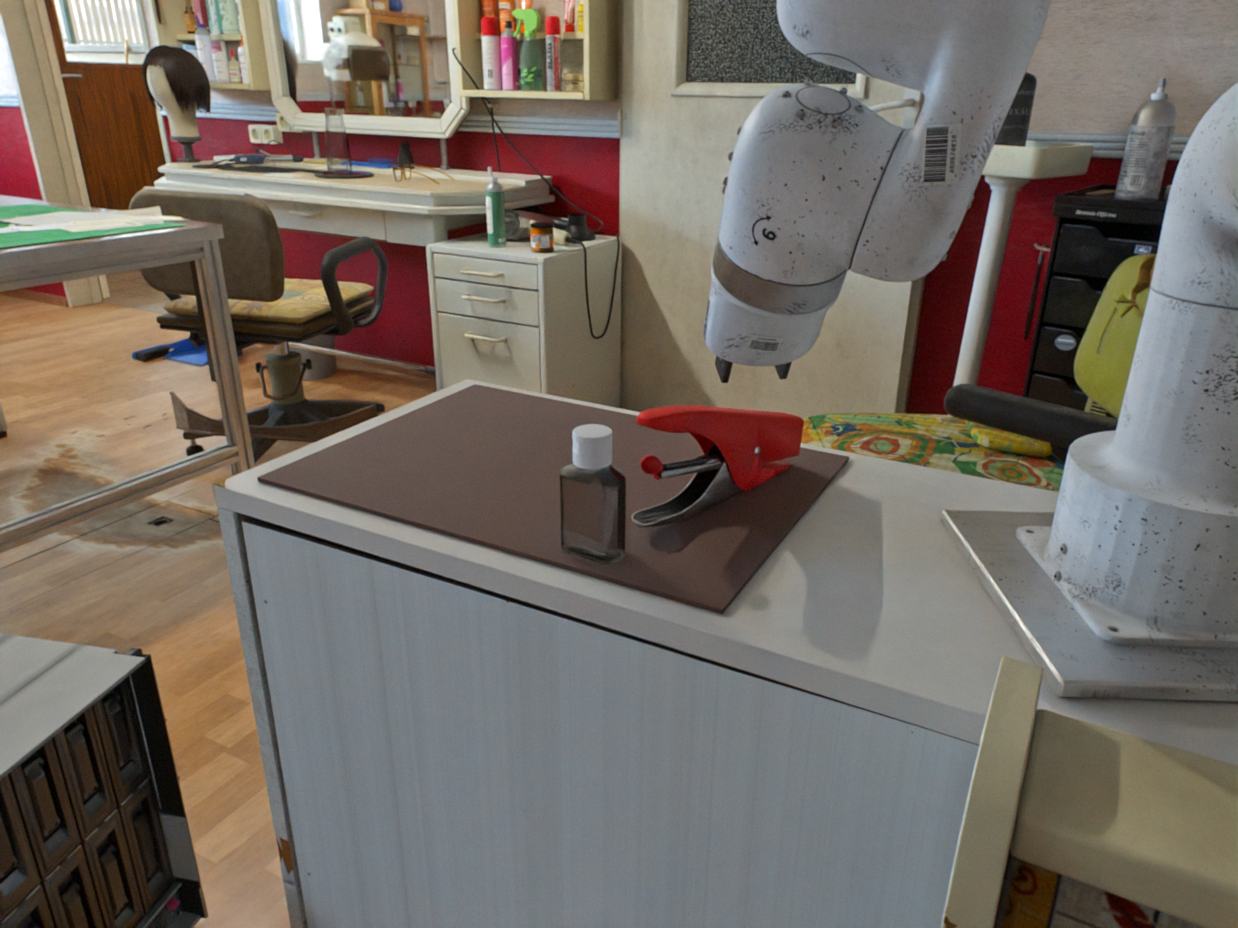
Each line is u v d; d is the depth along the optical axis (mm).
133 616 1942
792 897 541
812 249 471
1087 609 502
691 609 524
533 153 2991
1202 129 445
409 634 629
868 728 475
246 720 1632
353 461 712
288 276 3725
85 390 3325
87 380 3434
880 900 510
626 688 548
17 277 1758
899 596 541
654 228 2808
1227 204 421
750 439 651
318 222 2981
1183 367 464
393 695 661
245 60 3244
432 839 698
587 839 612
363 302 2719
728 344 543
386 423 792
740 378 2827
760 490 672
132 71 5543
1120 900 352
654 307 2901
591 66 2626
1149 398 483
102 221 2066
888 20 415
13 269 1741
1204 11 2061
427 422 796
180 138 3261
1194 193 448
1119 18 2136
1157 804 359
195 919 1224
